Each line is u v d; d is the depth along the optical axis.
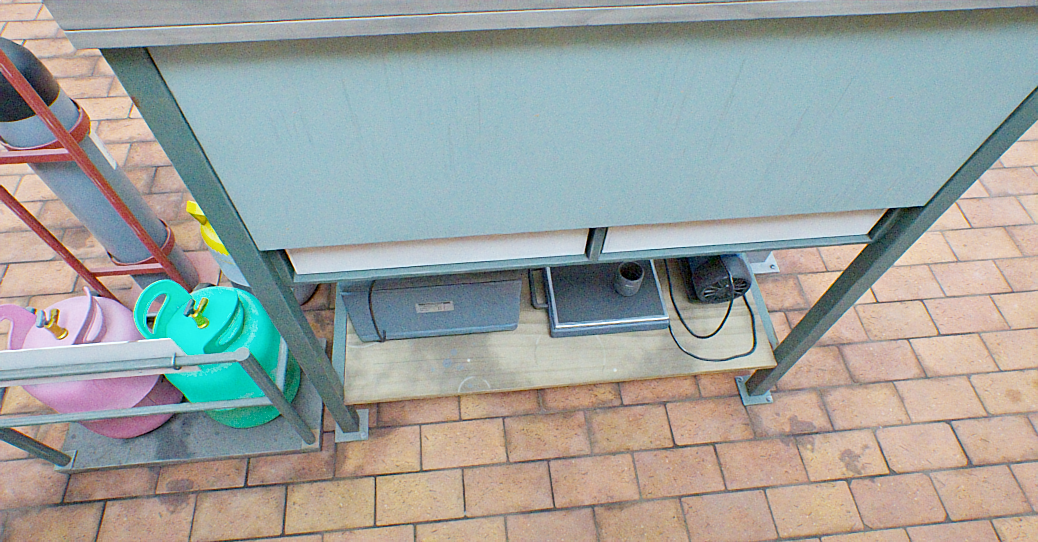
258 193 0.767
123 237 1.440
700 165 0.807
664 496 1.456
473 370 1.405
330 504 1.429
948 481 1.487
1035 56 0.703
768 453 1.516
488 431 1.533
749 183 0.849
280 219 0.814
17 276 1.752
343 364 1.426
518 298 1.318
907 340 1.699
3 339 1.642
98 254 1.798
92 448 1.452
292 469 1.471
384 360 1.414
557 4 0.564
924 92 0.734
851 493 1.468
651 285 1.471
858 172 0.852
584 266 1.497
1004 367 1.657
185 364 1.061
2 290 1.725
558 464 1.491
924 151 0.827
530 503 1.440
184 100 0.636
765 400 1.585
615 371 1.411
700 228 0.978
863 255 1.091
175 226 1.860
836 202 0.907
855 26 0.642
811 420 1.565
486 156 0.753
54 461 1.389
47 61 2.263
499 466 1.485
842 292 1.160
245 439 1.471
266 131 0.683
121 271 1.506
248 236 0.830
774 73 0.686
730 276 1.353
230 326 1.187
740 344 1.455
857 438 1.540
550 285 1.469
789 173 0.839
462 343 1.442
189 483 1.448
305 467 1.475
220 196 0.756
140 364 1.054
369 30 0.567
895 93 0.730
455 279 1.231
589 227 0.899
